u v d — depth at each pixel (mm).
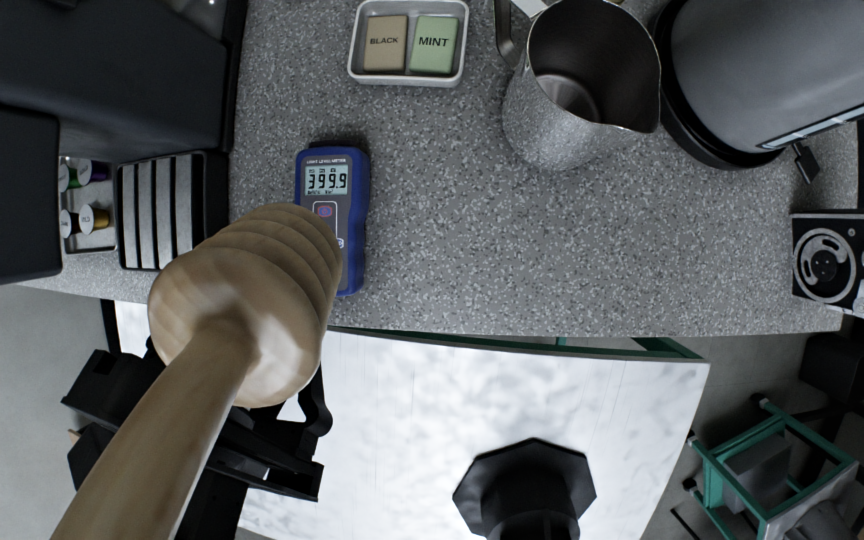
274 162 282
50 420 957
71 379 1107
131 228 269
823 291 208
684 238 255
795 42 105
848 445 924
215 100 247
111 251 302
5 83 81
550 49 205
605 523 410
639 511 402
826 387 925
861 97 93
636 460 389
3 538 567
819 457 1081
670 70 210
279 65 268
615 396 378
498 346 398
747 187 240
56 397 1010
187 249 264
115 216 296
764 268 248
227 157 286
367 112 268
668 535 1293
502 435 401
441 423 406
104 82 139
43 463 871
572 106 249
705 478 1021
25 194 108
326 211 249
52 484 887
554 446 393
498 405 395
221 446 143
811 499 591
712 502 1012
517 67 177
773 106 146
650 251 261
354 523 452
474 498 411
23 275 110
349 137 273
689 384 366
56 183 127
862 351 803
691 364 362
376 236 283
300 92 270
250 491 468
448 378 396
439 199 273
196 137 234
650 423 379
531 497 344
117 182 267
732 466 932
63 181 282
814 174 193
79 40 114
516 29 244
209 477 110
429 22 239
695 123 216
